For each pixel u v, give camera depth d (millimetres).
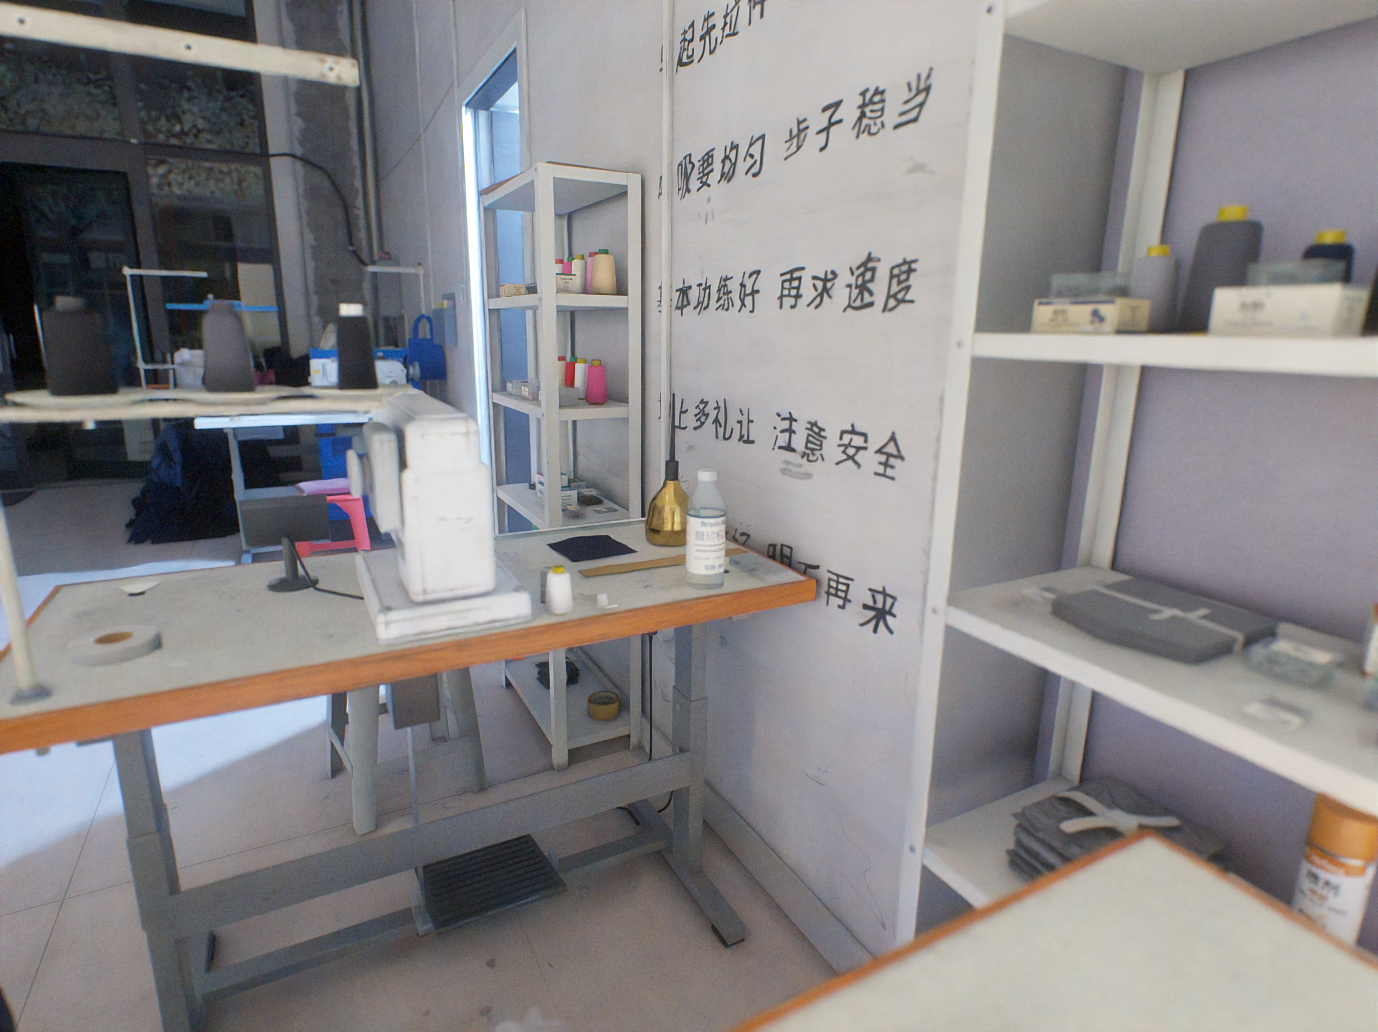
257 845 1778
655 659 2097
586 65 2124
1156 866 642
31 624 1119
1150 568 1151
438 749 1911
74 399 810
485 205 2199
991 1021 495
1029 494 1208
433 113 3982
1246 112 982
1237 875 1082
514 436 3737
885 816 1295
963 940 561
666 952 1489
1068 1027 492
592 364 1988
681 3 1634
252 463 4471
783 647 1524
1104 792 1107
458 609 1092
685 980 1426
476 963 1458
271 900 1219
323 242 5815
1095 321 891
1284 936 569
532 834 1830
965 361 955
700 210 1647
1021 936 566
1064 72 1053
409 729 1292
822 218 1290
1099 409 1145
